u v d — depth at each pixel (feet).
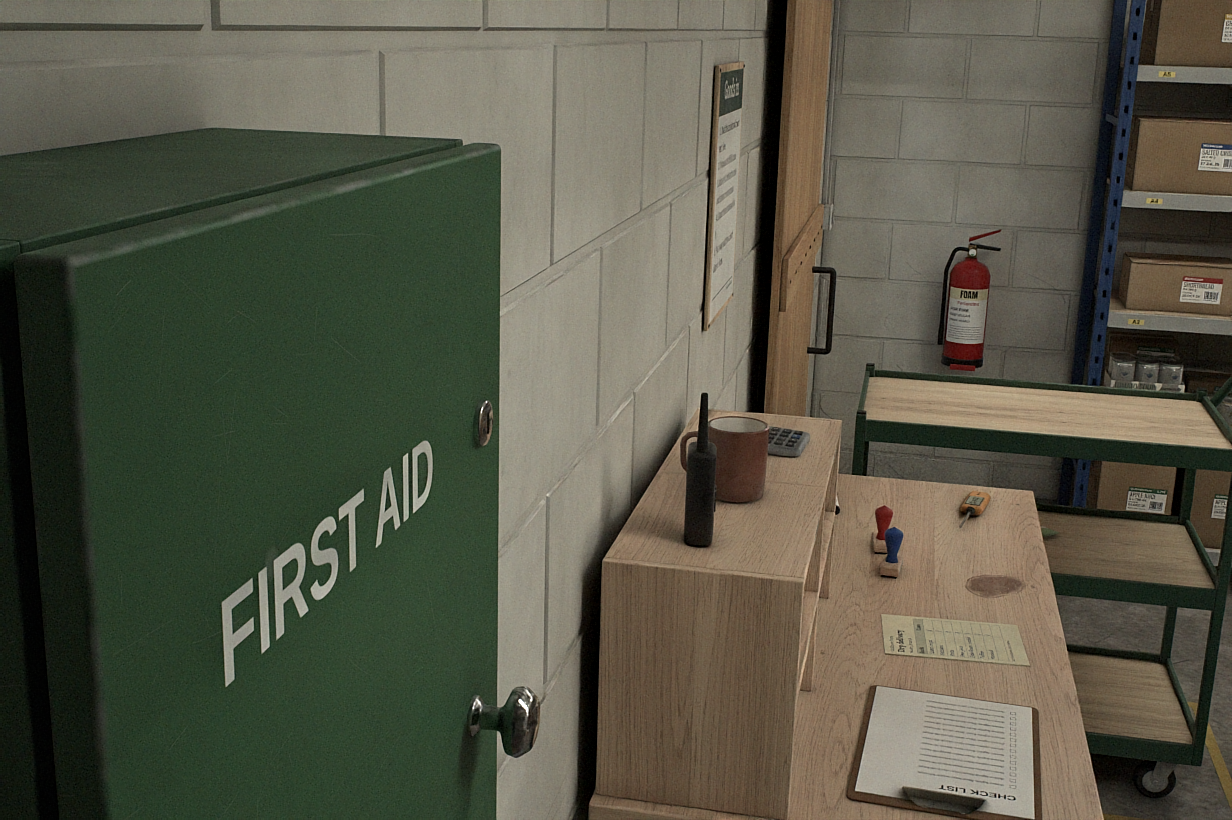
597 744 5.558
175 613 1.311
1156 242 16.872
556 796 5.298
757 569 5.315
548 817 5.195
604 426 5.655
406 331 1.854
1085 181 16.882
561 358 4.817
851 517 8.885
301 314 1.530
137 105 2.103
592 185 5.066
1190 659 14.179
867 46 17.016
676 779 5.522
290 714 1.587
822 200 17.021
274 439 1.489
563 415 4.913
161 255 1.235
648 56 5.873
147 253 1.213
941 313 17.236
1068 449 10.865
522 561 4.529
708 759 5.472
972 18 16.690
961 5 16.681
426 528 1.998
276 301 1.467
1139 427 11.373
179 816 1.351
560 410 4.864
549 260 4.599
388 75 3.075
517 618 4.524
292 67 2.605
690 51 6.885
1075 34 16.498
